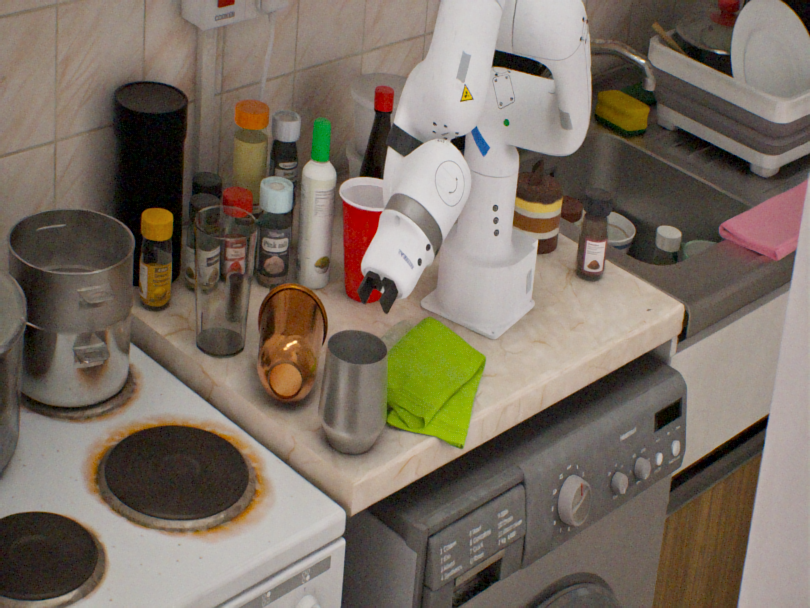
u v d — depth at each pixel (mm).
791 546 1053
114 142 2412
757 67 3073
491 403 2257
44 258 2237
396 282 1986
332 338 2115
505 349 2380
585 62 2196
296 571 2024
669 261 2941
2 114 2254
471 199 2386
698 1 3466
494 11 2072
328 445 2127
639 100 3219
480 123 2346
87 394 2153
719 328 2699
